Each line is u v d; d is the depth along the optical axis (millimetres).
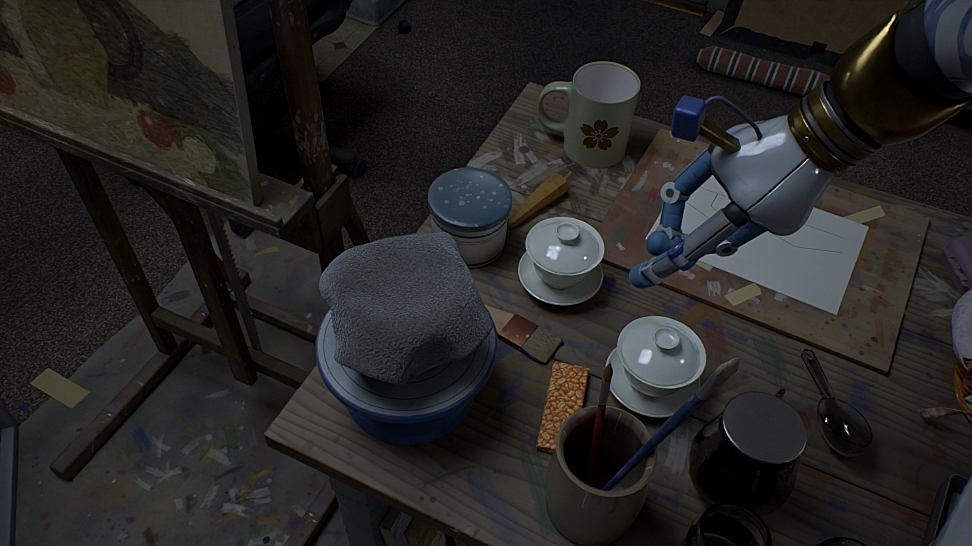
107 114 1056
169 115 1002
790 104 2532
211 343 1664
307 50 953
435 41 2692
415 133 2397
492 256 1079
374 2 2649
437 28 2739
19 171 2237
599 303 1054
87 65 1011
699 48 2708
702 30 2766
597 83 1211
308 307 1972
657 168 1209
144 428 1753
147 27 921
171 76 955
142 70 971
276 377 1639
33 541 1598
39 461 1702
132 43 949
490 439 923
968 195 2292
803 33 2638
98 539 1600
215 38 885
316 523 1585
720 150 580
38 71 1062
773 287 1067
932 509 884
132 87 999
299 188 1073
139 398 1775
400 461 903
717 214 583
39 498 1651
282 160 2304
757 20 2674
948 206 2263
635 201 1163
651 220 1140
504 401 956
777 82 2534
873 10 2518
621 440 836
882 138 526
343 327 779
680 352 901
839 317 1040
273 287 2009
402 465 900
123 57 972
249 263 2054
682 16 2824
